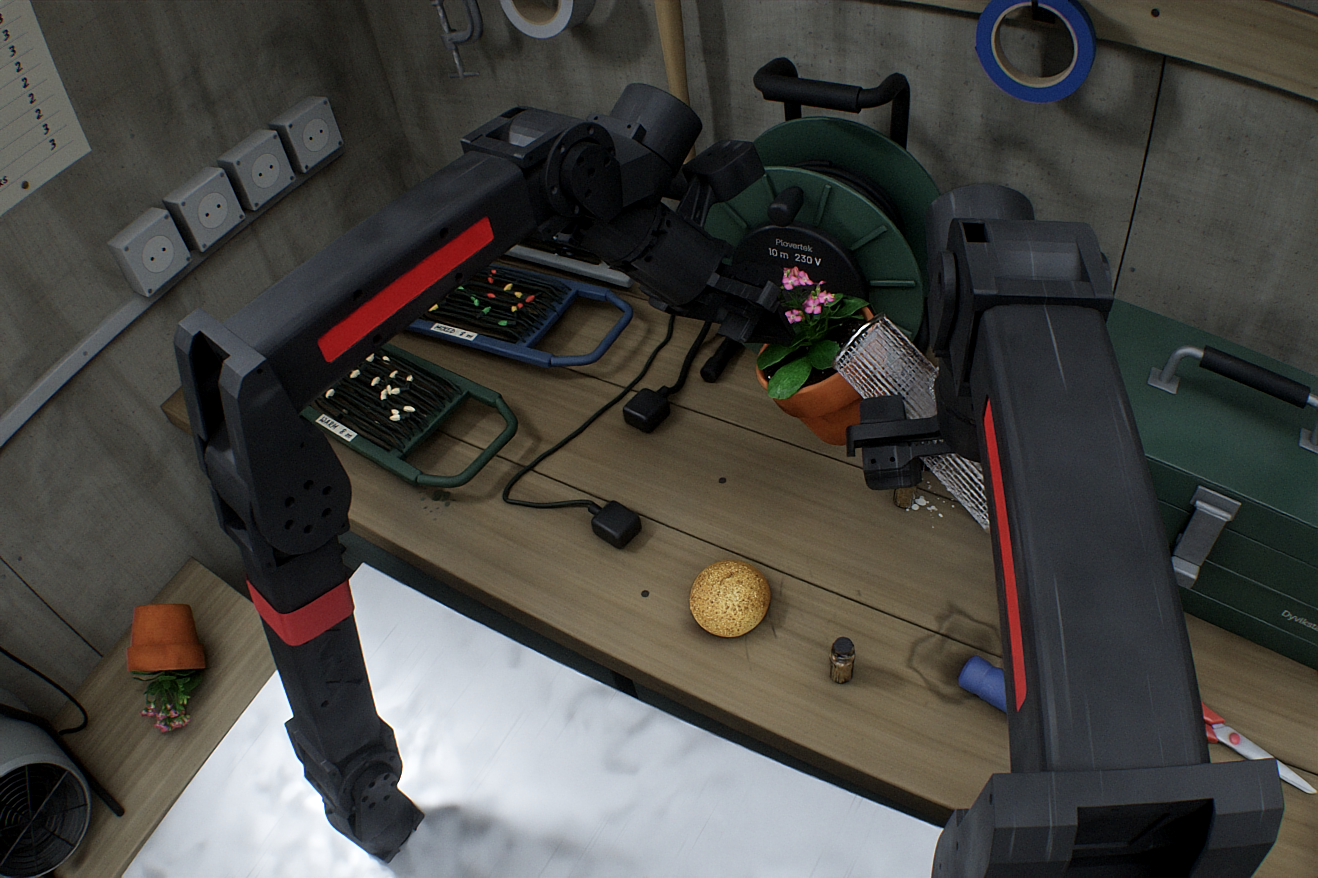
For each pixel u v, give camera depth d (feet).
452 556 2.807
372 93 4.092
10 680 3.150
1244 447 2.012
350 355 1.405
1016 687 0.822
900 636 2.415
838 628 2.461
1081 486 0.846
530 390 3.302
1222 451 2.015
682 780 2.184
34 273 2.824
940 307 1.182
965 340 1.099
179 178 3.302
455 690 2.440
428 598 2.673
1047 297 1.013
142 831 2.992
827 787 2.120
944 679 2.304
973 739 2.172
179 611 3.336
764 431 3.013
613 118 1.778
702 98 3.291
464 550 2.818
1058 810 0.630
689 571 2.660
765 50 2.982
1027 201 1.392
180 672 3.349
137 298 3.264
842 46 2.808
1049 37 2.377
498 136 1.624
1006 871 0.639
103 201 3.006
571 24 3.056
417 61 3.936
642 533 2.780
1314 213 2.221
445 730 2.354
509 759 2.276
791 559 2.643
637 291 3.637
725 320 2.030
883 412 1.783
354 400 3.120
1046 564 0.795
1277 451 1.986
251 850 2.133
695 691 2.384
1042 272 1.067
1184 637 0.724
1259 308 2.573
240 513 1.379
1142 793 0.624
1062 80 2.249
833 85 2.332
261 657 3.543
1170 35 2.086
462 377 3.217
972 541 2.598
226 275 3.713
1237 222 2.421
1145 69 2.265
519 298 3.427
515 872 2.055
